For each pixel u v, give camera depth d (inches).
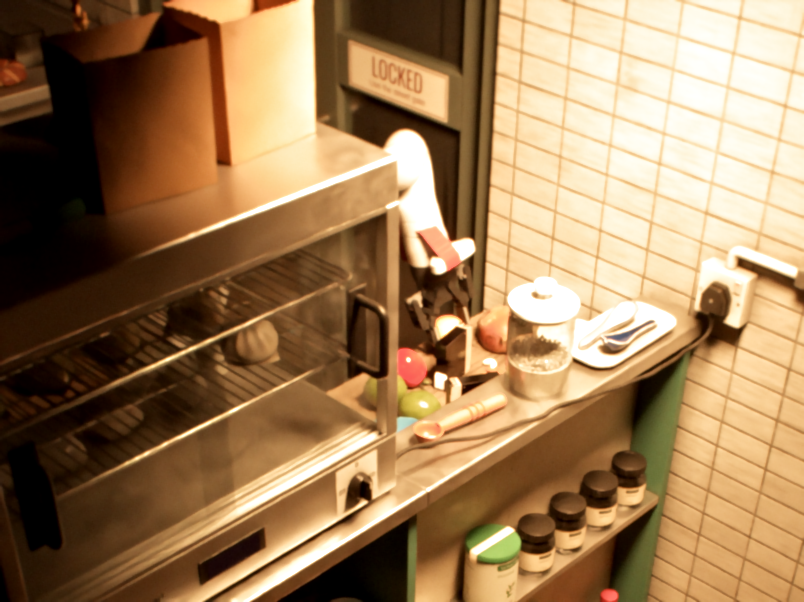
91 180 50.28
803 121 73.40
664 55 77.48
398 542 71.12
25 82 112.50
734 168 77.84
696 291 84.01
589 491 87.81
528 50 84.11
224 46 51.32
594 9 79.28
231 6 55.10
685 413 89.51
